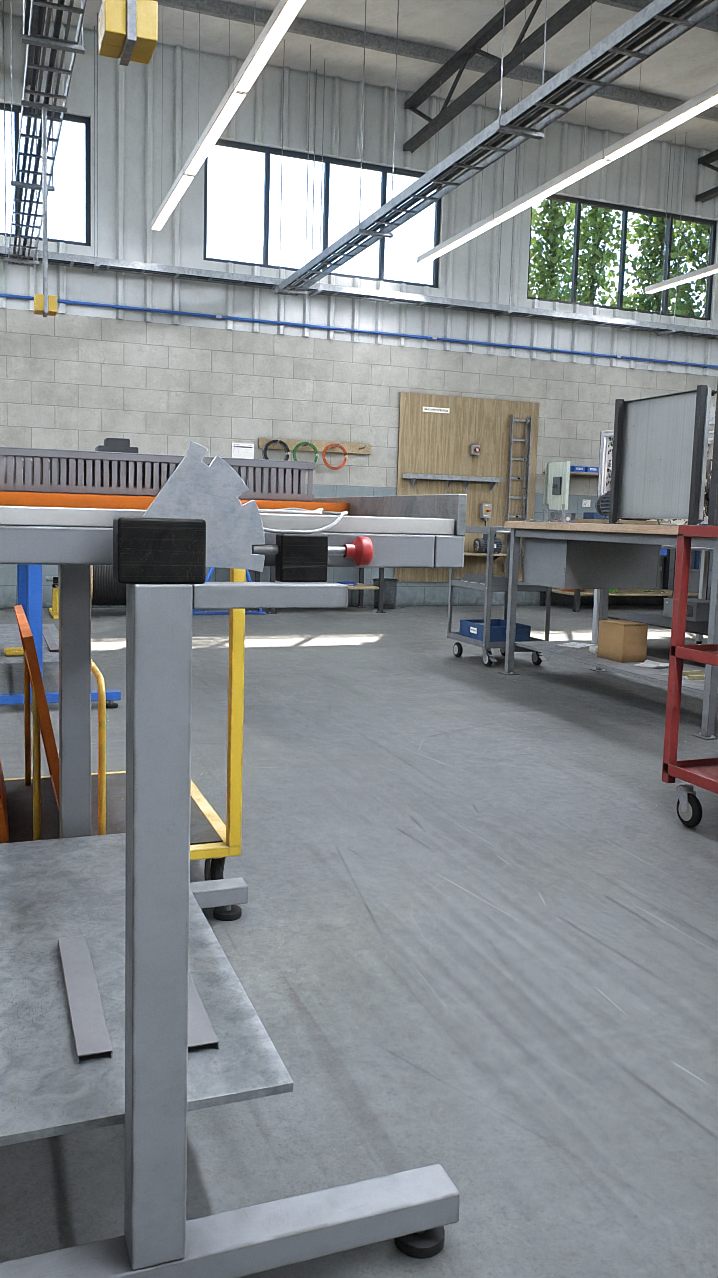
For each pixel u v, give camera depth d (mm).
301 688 5086
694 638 7868
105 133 8526
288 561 1074
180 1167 1067
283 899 2290
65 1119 1086
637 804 3151
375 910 2242
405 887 2386
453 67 8545
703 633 6126
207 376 9072
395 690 5107
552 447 10432
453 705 4740
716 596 4102
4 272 8358
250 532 1068
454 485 10060
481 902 2306
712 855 2683
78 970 1414
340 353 9494
